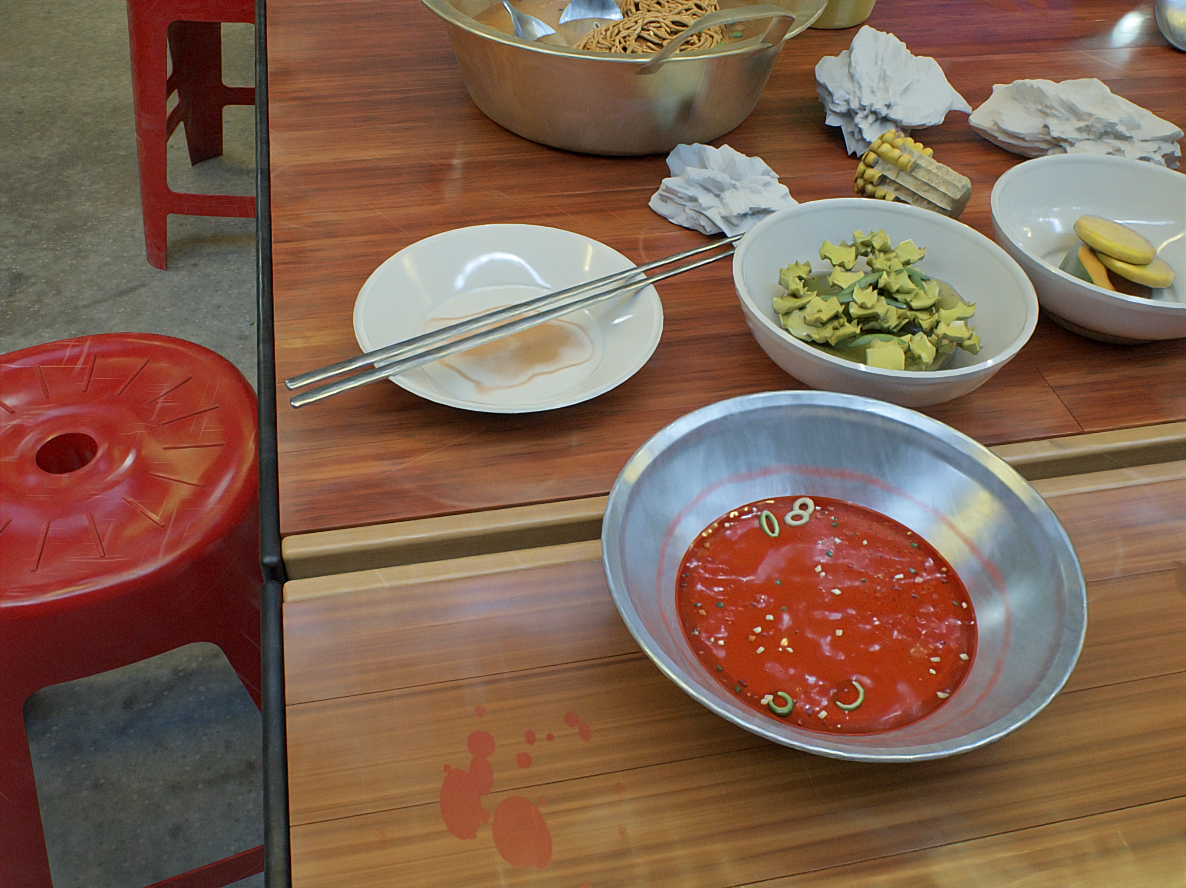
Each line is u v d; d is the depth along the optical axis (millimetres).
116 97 2168
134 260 1790
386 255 545
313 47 702
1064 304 492
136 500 807
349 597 396
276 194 580
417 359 452
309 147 615
